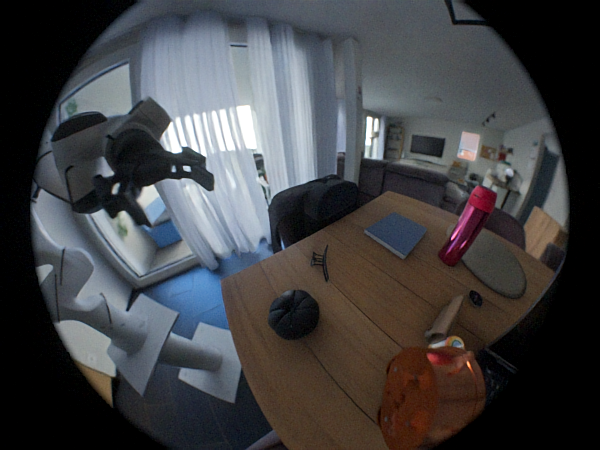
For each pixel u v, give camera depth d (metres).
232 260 1.269
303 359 0.141
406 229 0.361
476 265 0.185
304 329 0.157
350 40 0.719
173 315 0.292
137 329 0.175
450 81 0.802
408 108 2.788
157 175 0.104
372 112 3.917
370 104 3.108
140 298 0.307
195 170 0.126
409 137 4.214
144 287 0.844
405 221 0.398
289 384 0.108
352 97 1.132
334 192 0.477
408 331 0.144
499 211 0.314
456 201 0.844
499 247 0.182
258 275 0.295
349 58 0.874
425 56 0.600
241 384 0.379
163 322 0.258
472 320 0.098
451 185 1.187
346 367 0.123
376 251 0.324
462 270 0.198
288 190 0.586
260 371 0.124
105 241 0.513
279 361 0.139
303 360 0.140
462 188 2.604
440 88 1.130
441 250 0.252
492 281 0.125
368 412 0.055
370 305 0.206
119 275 0.629
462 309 0.127
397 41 0.560
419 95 1.733
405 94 1.907
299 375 0.120
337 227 0.439
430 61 0.640
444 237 0.313
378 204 0.559
